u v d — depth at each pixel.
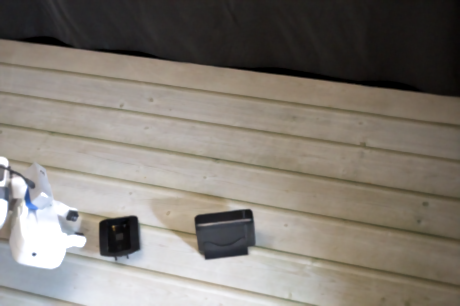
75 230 1.479
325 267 1.360
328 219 1.434
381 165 1.515
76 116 1.709
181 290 1.357
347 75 1.695
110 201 1.522
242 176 1.532
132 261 1.413
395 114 1.610
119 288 1.374
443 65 1.587
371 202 1.452
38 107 1.744
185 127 1.648
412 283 1.318
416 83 1.653
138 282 1.378
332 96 1.669
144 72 1.793
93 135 1.660
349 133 1.585
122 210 1.502
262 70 2.560
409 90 2.908
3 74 1.843
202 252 1.411
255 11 1.665
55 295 1.377
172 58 1.814
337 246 1.389
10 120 1.723
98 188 1.550
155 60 1.820
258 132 1.615
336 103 1.652
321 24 1.640
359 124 1.601
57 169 1.599
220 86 1.730
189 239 1.435
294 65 1.736
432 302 1.288
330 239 1.401
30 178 1.340
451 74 1.597
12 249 1.306
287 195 1.485
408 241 1.380
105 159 1.605
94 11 1.801
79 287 1.384
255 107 1.670
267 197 1.487
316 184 1.497
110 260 1.419
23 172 1.603
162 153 1.600
